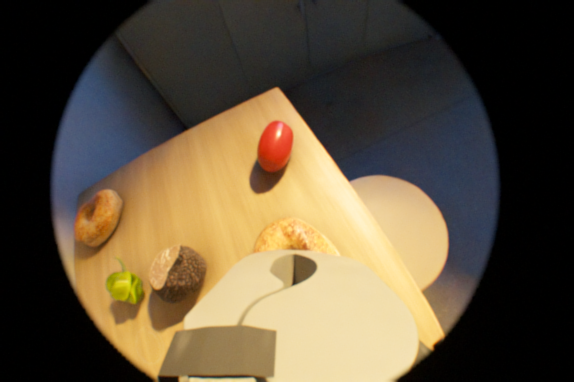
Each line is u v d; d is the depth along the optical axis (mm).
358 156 1081
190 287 183
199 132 329
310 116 1280
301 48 1160
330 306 54
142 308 216
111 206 263
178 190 283
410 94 1207
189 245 241
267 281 70
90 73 507
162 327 202
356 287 65
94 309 224
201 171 290
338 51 1268
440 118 1083
